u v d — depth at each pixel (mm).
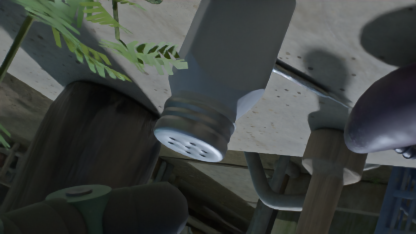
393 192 1203
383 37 321
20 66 620
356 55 349
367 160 506
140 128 580
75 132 549
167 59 160
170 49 159
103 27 446
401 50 327
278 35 309
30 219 97
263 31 306
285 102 453
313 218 451
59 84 629
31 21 119
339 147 457
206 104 291
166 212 109
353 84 385
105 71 537
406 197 1181
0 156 6025
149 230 108
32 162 558
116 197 109
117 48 165
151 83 523
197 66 292
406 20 299
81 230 102
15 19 498
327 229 454
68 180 537
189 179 4454
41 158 550
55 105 585
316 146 465
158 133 300
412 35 310
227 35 300
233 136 578
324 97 406
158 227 109
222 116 294
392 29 311
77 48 117
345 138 351
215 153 296
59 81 619
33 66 603
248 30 304
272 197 786
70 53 527
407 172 1207
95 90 568
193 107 291
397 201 1189
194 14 375
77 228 101
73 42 109
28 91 3793
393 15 299
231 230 5959
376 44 330
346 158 455
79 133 549
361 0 298
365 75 368
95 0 408
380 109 317
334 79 388
